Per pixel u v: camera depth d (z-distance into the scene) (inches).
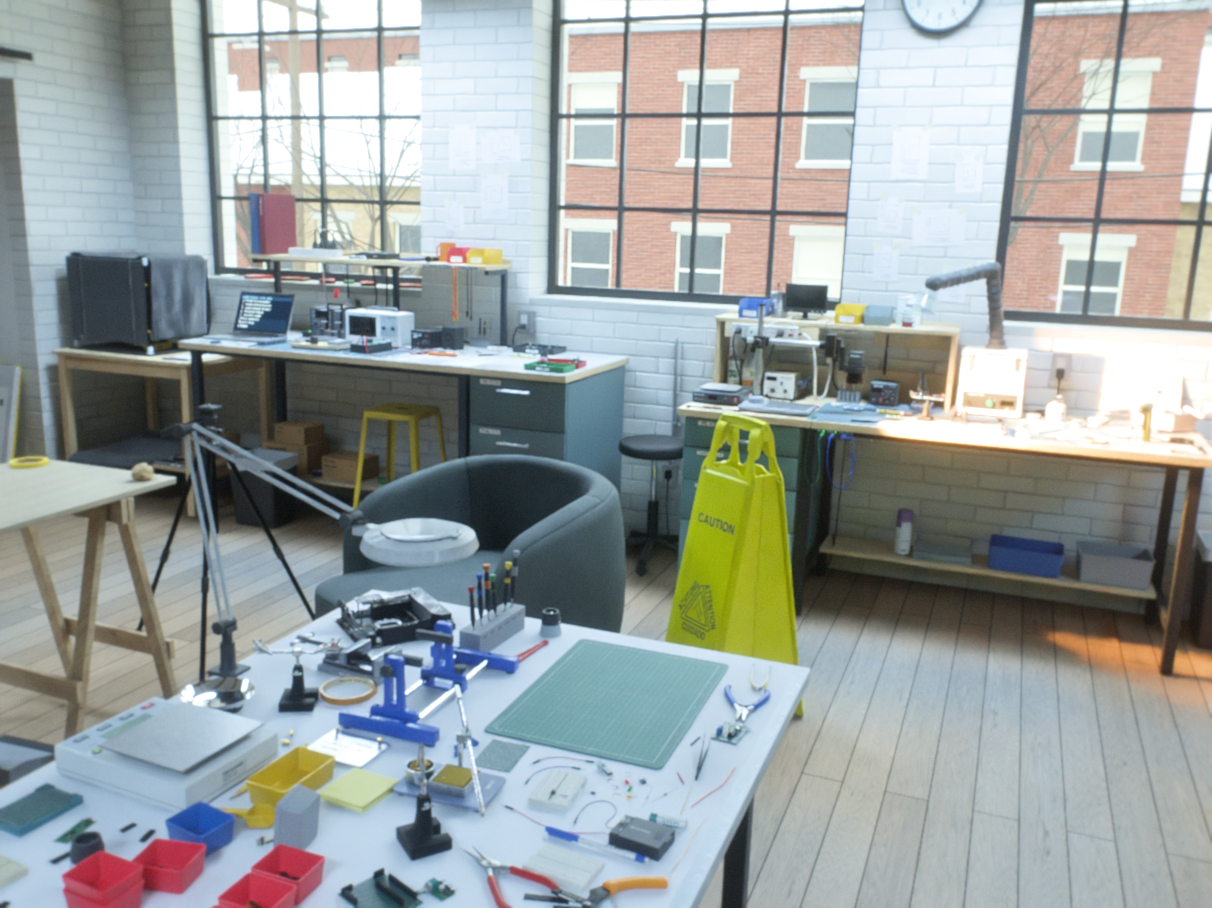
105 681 134.80
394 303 207.78
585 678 69.99
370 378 217.60
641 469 198.98
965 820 109.14
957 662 149.32
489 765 58.56
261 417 225.91
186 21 222.36
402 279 219.87
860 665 147.16
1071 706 136.53
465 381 176.60
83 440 225.98
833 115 182.51
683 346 191.35
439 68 198.83
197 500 67.69
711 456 125.61
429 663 71.86
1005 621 165.84
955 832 106.89
